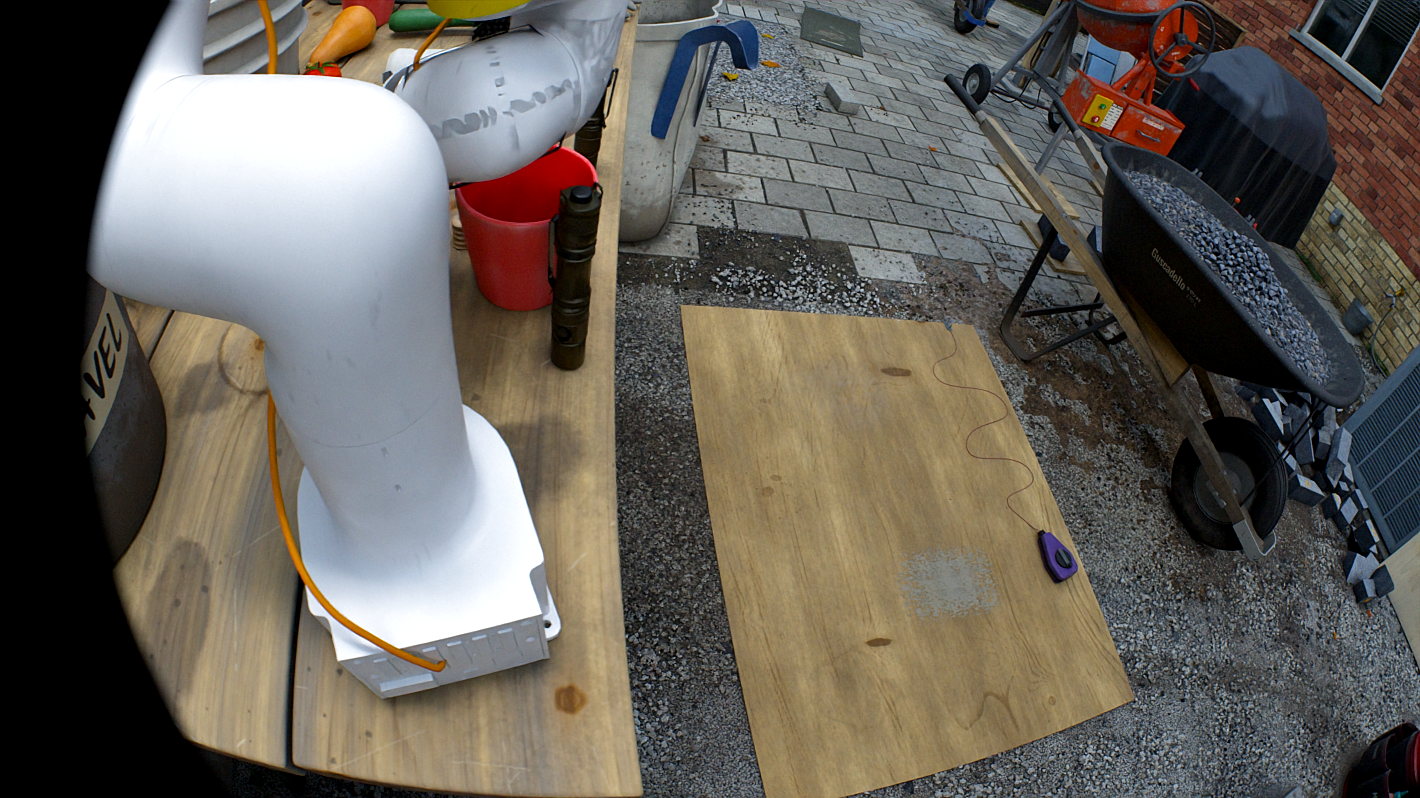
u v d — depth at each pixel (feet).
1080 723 3.931
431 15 2.269
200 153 0.354
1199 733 4.048
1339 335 4.792
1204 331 4.569
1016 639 4.267
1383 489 6.829
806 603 4.023
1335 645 5.110
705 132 7.585
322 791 2.138
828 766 3.306
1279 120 9.472
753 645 3.718
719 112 8.049
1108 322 5.714
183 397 0.981
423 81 0.884
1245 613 5.083
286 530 0.619
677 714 3.300
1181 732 4.025
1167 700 4.217
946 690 3.857
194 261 0.376
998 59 14.668
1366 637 5.319
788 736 3.375
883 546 4.499
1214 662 4.570
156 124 0.335
